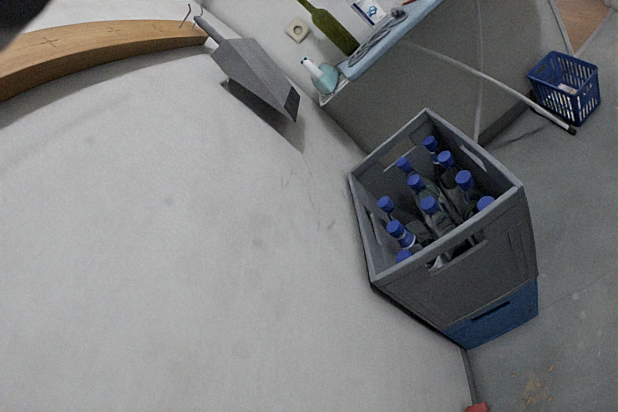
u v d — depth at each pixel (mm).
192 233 216
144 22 333
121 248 159
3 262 87
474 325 464
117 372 106
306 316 250
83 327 108
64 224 134
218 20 839
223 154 324
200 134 314
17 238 102
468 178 365
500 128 943
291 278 272
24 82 138
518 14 598
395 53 866
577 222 450
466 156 433
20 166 123
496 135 970
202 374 143
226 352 167
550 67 652
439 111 976
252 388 159
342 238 423
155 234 188
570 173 535
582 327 282
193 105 344
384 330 338
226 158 324
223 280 209
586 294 321
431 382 338
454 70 850
